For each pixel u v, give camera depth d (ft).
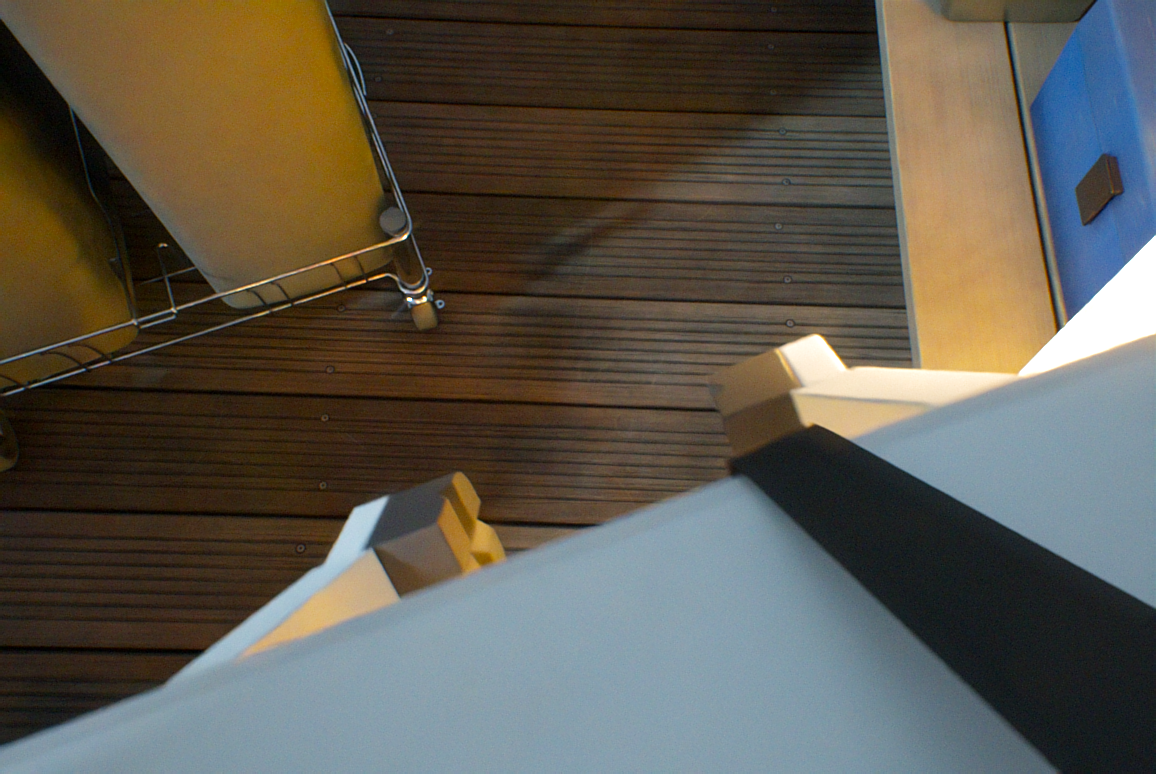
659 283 3.895
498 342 3.778
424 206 4.041
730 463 0.245
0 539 3.439
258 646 0.310
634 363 3.744
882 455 0.207
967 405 0.216
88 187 3.177
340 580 0.340
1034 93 3.213
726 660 0.166
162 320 3.013
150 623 3.320
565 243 3.971
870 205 4.072
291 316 3.818
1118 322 1.662
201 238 2.942
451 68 4.350
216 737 0.211
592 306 3.848
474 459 3.573
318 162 2.821
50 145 3.000
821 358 0.348
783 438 0.234
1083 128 2.789
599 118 4.237
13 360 2.939
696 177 4.110
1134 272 1.620
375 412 3.649
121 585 3.373
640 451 3.591
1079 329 1.791
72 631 3.309
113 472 3.545
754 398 0.341
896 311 3.848
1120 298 1.659
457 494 0.387
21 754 0.245
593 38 4.430
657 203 4.057
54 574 3.389
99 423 3.624
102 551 3.422
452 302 3.851
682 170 4.125
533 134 4.198
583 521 3.484
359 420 3.635
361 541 0.363
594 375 3.721
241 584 3.375
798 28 4.466
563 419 3.643
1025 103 3.198
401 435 3.611
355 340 3.776
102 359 3.734
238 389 3.694
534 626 0.200
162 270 3.048
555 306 3.847
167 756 0.213
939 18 3.345
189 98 2.429
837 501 0.180
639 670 0.173
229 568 3.398
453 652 0.203
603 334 3.796
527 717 0.174
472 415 3.647
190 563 3.405
